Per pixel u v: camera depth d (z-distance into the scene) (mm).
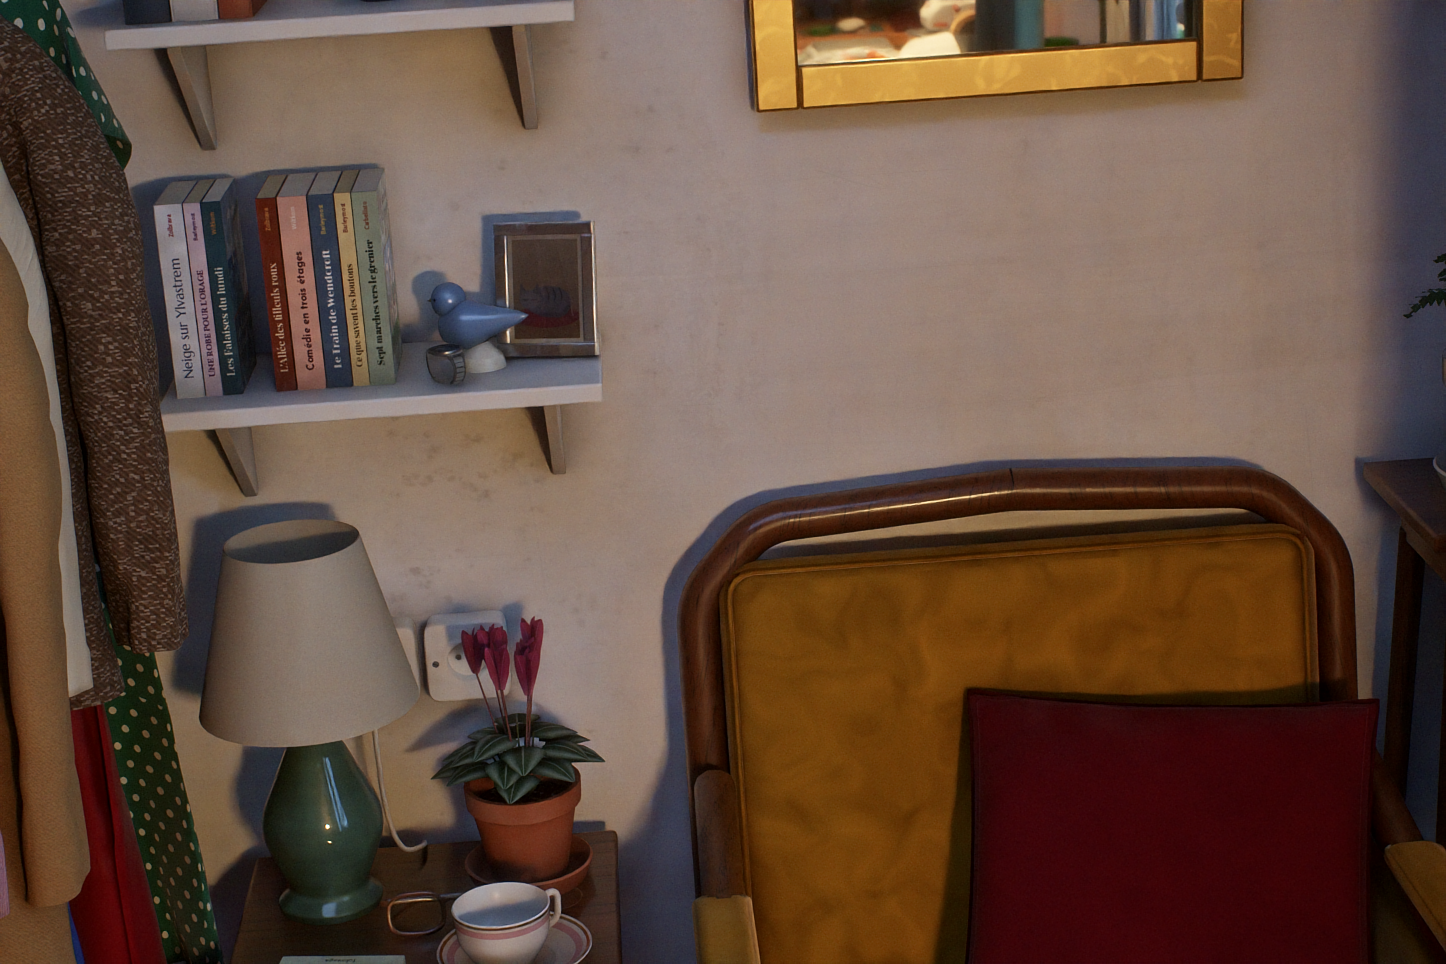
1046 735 2474
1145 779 2429
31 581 1782
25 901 1863
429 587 2629
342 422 2573
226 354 2393
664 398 2583
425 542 2614
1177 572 2551
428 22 2265
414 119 2489
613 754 2693
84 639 2165
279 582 2365
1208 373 2606
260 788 2683
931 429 2608
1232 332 2595
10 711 1850
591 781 2701
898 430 2606
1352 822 2405
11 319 1755
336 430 2575
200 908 2516
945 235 2550
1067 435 2617
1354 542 2668
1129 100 2520
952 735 2566
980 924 2433
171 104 2472
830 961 2587
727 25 2478
